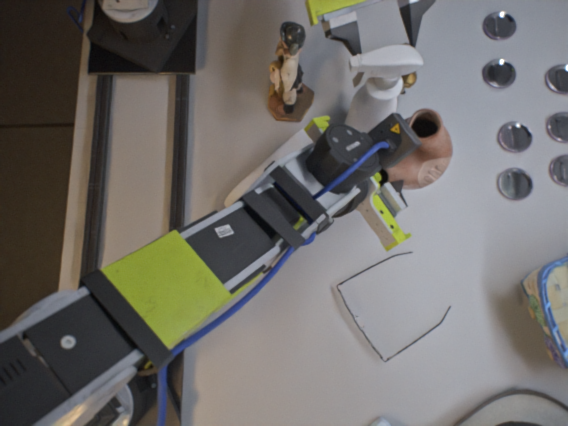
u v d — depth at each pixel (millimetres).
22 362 251
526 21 800
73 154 773
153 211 745
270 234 405
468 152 753
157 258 328
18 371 248
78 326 278
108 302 290
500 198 735
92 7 831
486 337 691
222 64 798
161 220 742
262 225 407
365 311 703
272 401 679
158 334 295
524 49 789
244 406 679
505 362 682
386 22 807
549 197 733
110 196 753
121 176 759
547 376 677
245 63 797
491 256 716
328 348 693
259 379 686
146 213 745
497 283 707
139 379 651
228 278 351
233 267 360
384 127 453
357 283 712
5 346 252
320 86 785
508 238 721
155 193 752
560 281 698
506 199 734
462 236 724
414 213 733
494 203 734
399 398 676
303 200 401
